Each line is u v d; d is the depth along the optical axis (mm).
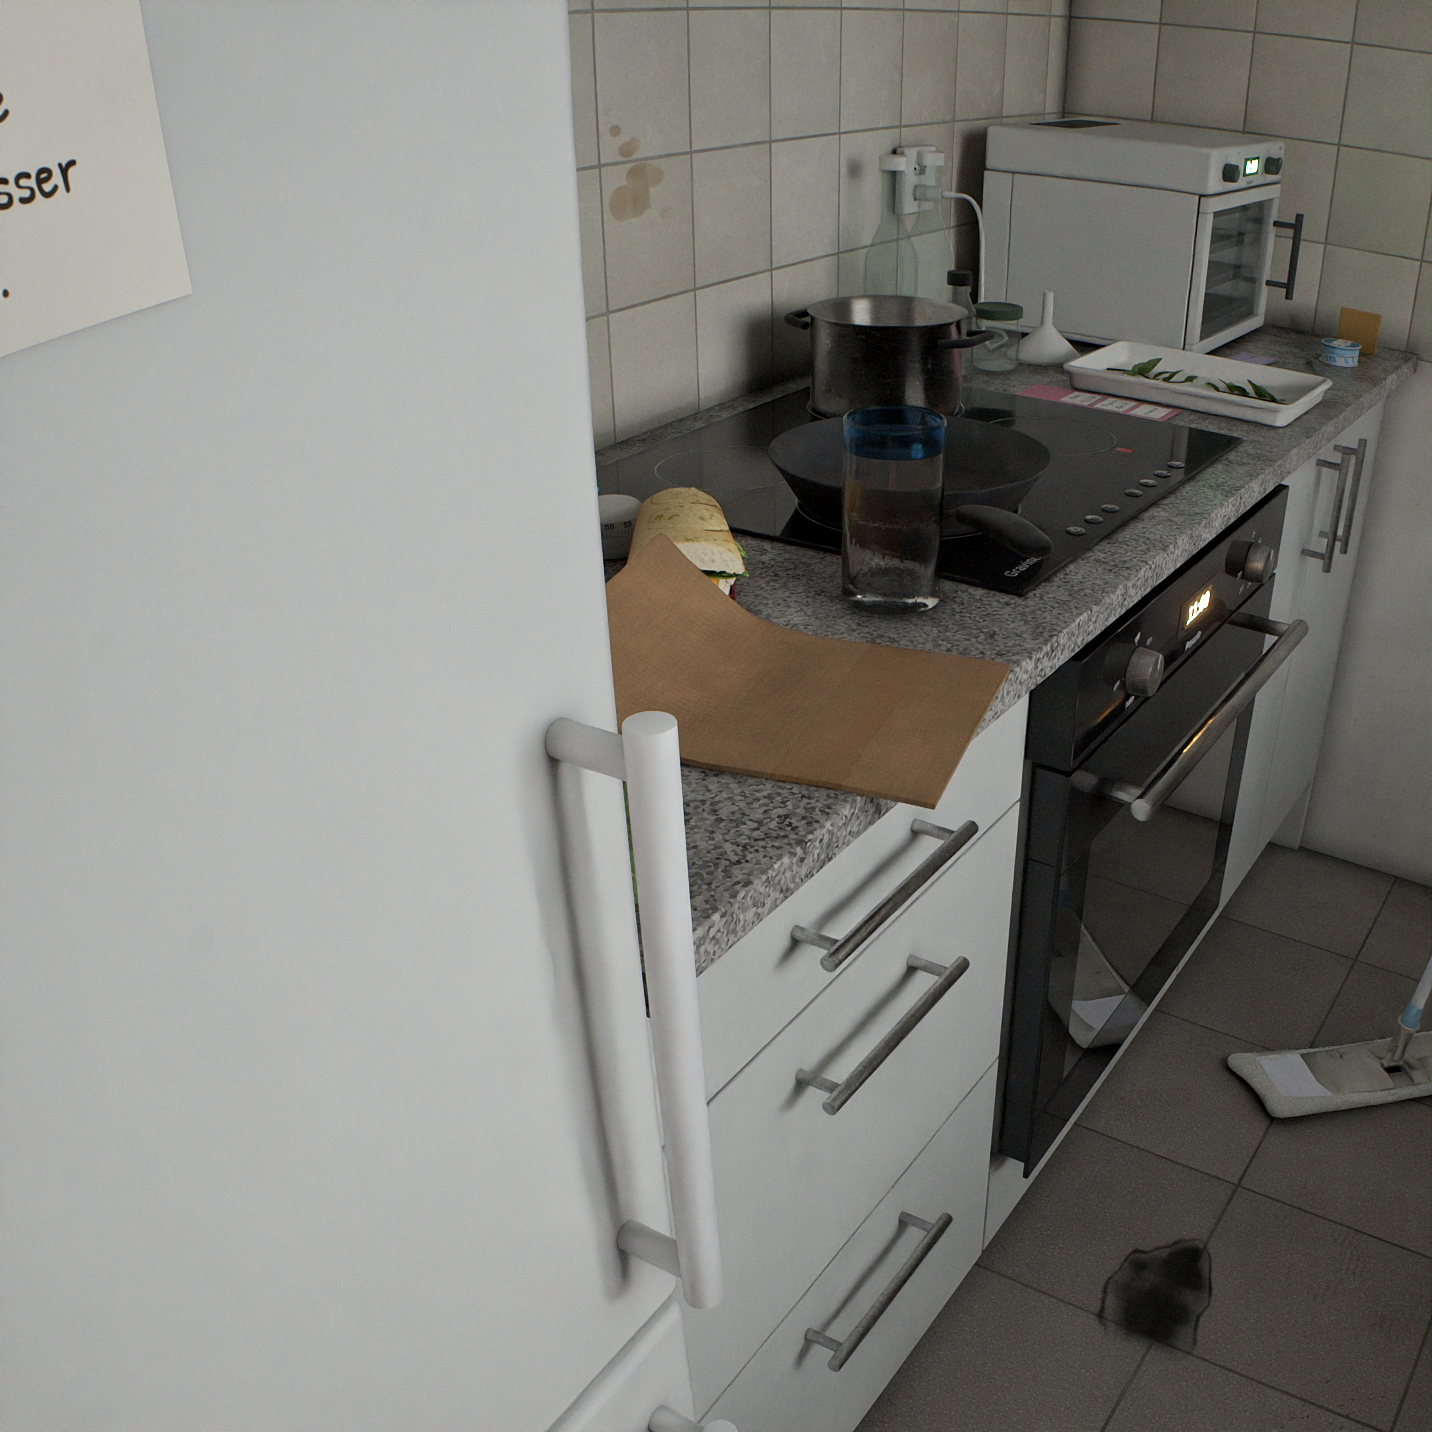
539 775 581
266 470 409
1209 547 1370
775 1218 1065
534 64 436
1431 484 2125
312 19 357
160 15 317
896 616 1100
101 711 386
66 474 349
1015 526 1052
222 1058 473
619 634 963
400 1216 590
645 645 976
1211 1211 1862
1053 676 1157
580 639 574
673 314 1470
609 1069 702
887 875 1043
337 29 366
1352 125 1882
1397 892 2488
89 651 376
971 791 1132
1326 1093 2025
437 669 507
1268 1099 2006
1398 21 1768
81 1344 449
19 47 287
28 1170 411
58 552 356
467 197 436
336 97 376
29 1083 403
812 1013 1008
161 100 328
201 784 429
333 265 401
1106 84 2015
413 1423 643
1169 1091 2048
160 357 361
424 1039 569
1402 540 2198
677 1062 646
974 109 1845
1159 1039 2141
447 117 415
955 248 1938
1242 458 1494
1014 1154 1503
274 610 432
